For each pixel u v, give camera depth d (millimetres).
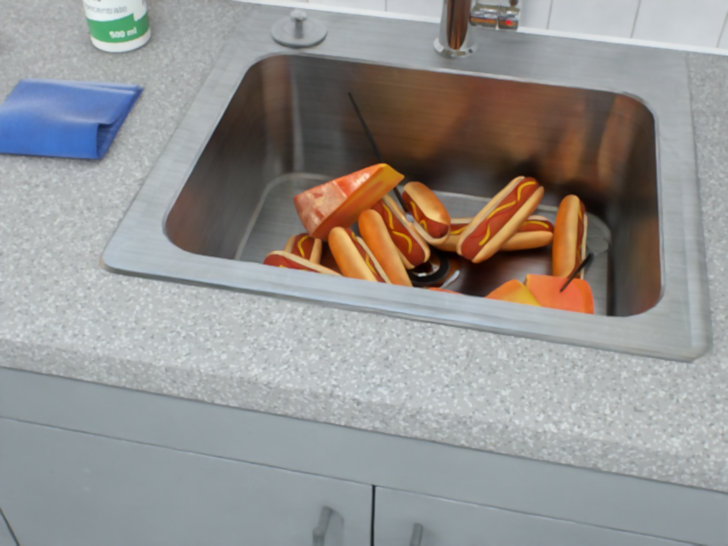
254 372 731
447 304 782
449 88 1060
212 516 977
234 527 984
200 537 1016
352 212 1053
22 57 1063
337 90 1092
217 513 970
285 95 1108
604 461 705
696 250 831
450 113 1081
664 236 847
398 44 1085
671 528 819
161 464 923
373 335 760
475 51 1066
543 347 752
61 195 885
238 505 949
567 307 964
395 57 1064
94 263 818
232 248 1061
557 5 1083
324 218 1018
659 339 756
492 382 725
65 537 1087
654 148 957
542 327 762
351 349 749
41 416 906
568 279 958
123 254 824
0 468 999
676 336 758
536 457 719
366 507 900
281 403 739
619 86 1025
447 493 854
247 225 1104
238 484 920
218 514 971
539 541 879
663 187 898
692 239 841
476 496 847
